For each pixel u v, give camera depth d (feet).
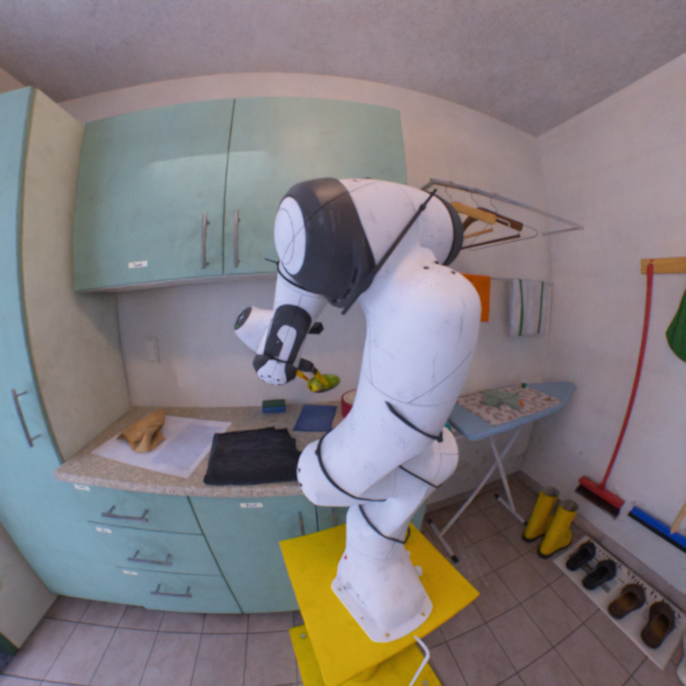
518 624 1.814
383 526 1.088
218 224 2.130
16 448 1.387
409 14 1.708
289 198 0.629
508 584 2.409
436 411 0.723
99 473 1.564
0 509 1.379
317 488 0.972
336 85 2.890
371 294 0.705
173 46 1.853
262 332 1.938
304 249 0.620
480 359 4.011
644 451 2.199
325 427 2.821
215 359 3.223
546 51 1.766
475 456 4.378
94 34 1.361
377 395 0.767
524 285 3.603
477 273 3.763
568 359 3.821
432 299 0.595
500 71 2.309
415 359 0.644
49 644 1.207
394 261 0.660
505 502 4.088
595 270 3.118
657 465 1.979
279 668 1.628
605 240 2.834
